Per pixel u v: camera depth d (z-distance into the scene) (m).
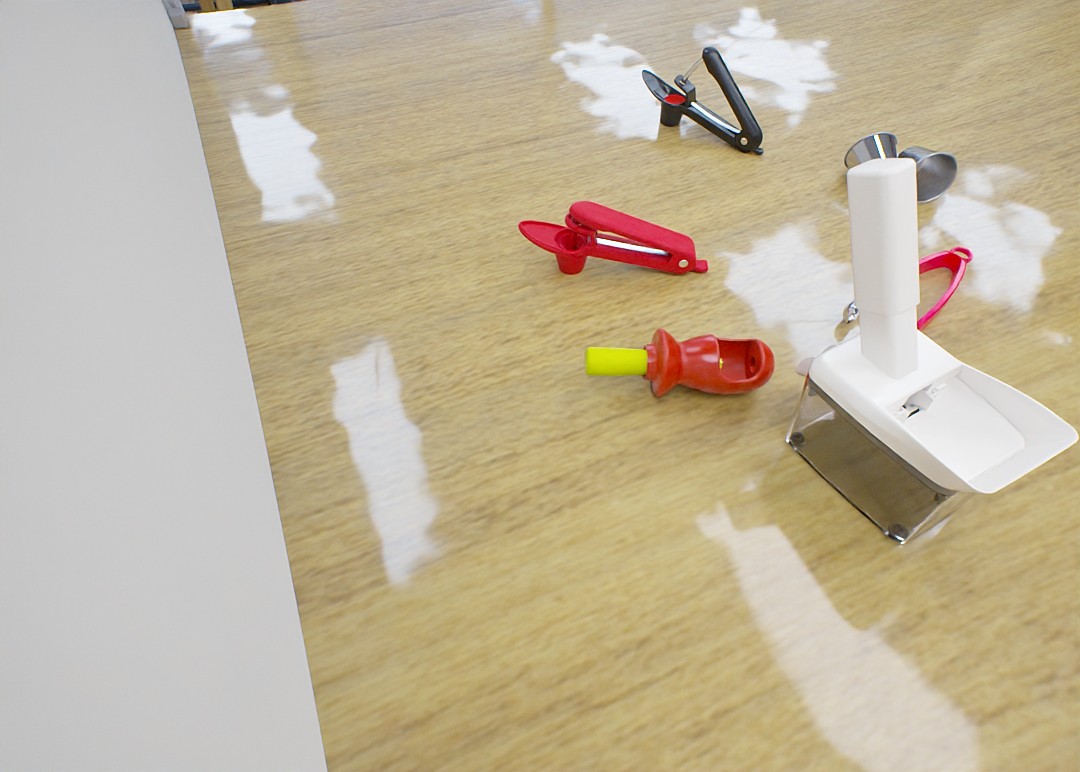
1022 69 0.945
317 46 0.982
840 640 0.468
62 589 0.188
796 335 0.643
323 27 1.017
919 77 0.939
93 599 0.202
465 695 0.444
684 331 0.646
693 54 0.980
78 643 0.188
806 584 0.492
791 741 0.430
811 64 0.963
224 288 0.621
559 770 0.418
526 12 1.057
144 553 0.247
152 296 0.370
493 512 0.525
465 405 0.588
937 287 0.685
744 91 0.918
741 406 0.591
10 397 0.195
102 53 0.474
